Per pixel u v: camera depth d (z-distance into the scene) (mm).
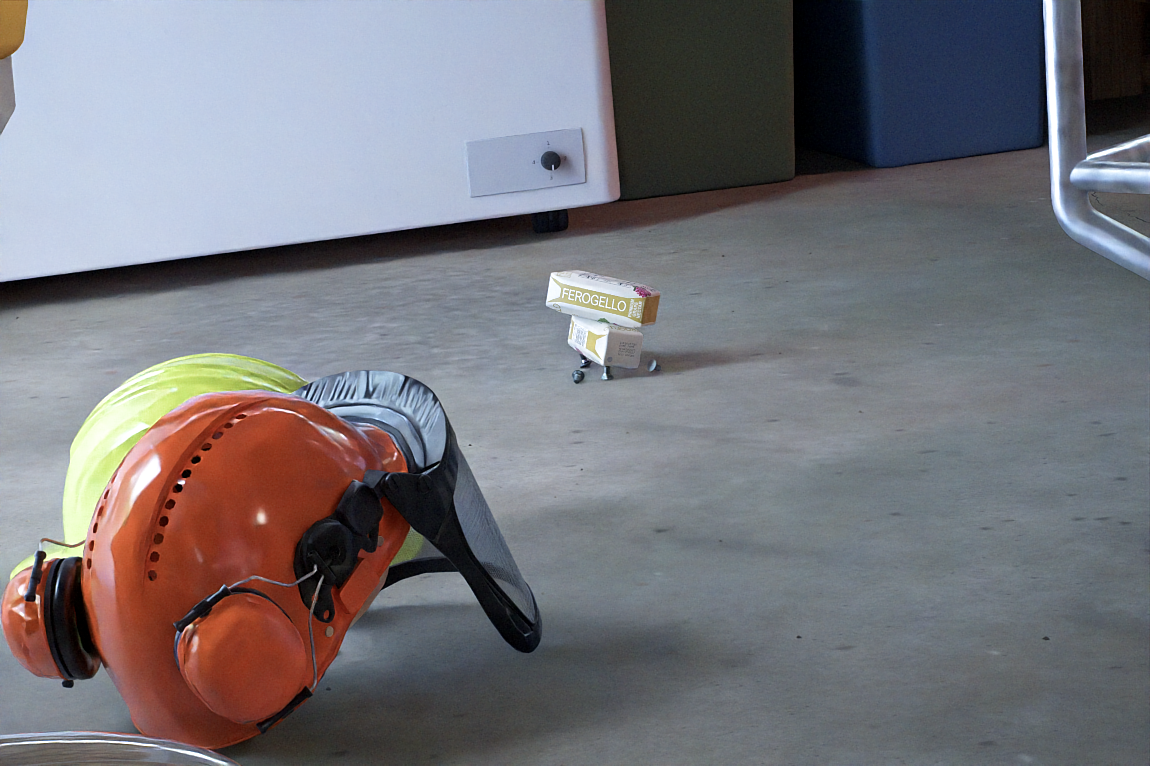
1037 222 3190
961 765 1541
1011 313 2710
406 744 1651
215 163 3198
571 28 3284
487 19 3253
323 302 3078
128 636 1633
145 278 3334
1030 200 3340
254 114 3199
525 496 2188
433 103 3255
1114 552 1908
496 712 1693
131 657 1639
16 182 3139
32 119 3129
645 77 3559
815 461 2218
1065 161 1865
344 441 1690
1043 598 1822
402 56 3234
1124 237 1852
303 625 1641
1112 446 2185
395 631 1871
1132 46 4157
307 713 1722
